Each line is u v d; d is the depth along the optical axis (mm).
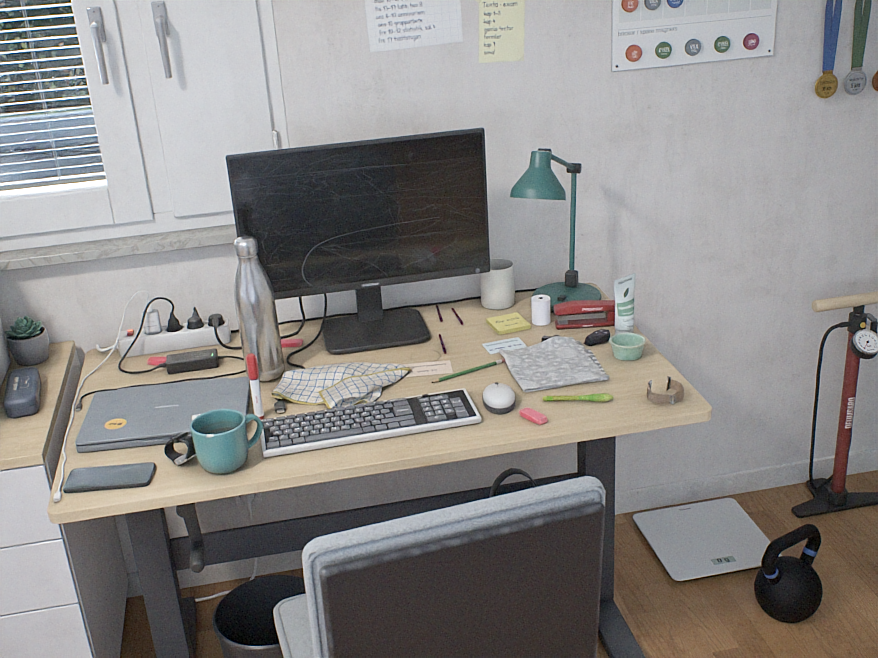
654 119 2477
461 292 2557
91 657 2122
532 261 2561
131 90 2248
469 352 2227
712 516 2833
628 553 2747
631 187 2535
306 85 2287
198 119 2287
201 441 1798
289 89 2283
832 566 2648
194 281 2413
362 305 2362
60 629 2081
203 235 2343
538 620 1488
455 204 2247
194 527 1918
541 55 2363
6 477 1929
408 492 2756
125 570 2649
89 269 2353
